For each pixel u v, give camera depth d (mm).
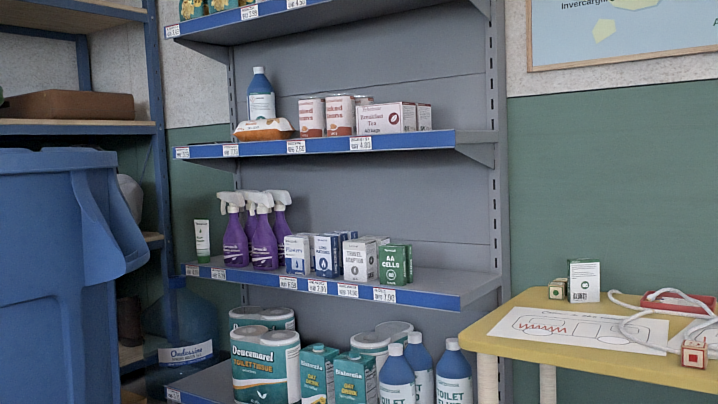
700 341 1003
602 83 1357
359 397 1389
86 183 1149
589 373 1440
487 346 1045
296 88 1822
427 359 1427
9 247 1024
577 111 1396
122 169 2492
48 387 1109
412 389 1350
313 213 1831
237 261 1723
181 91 2221
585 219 1409
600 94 1362
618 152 1352
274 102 1804
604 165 1372
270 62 1873
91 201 1146
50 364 1111
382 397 1356
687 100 1262
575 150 1407
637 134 1325
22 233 1041
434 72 1543
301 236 1584
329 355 1450
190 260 2288
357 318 1771
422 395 1419
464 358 1379
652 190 1319
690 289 1294
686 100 1263
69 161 1103
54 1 1918
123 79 2425
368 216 1711
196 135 2196
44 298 1096
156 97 2239
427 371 1420
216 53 1922
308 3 1443
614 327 1096
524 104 1467
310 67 1781
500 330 1110
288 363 1553
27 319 1069
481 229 1510
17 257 1036
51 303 1109
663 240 1316
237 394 1627
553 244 1460
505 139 1484
